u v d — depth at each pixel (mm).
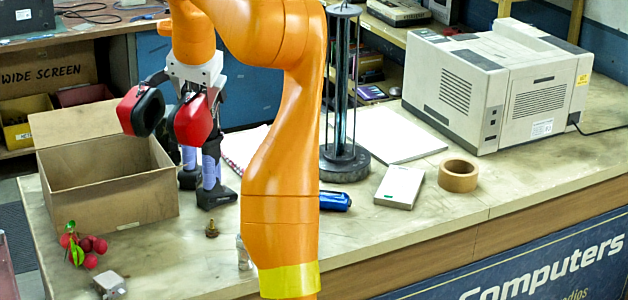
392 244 1571
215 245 1522
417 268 1695
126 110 1316
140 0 3691
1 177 3533
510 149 1957
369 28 3122
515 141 1951
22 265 2883
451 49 1947
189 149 1685
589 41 2541
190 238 1542
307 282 795
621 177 1975
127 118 1315
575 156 1929
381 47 3833
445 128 2005
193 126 1280
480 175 1823
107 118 1708
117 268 1435
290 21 801
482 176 1818
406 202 1659
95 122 1692
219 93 1358
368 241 1551
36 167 3639
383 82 3473
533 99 1912
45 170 1633
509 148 1951
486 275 1830
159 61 3564
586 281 2109
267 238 788
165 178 1560
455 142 1976
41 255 1460
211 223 1545
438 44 1980
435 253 1703
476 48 2083
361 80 3457
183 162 1705
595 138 2034
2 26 3185
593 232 2006
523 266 1898
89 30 3318
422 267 1702
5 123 3733
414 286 1706
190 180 1710
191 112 1283
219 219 1612
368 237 1565
